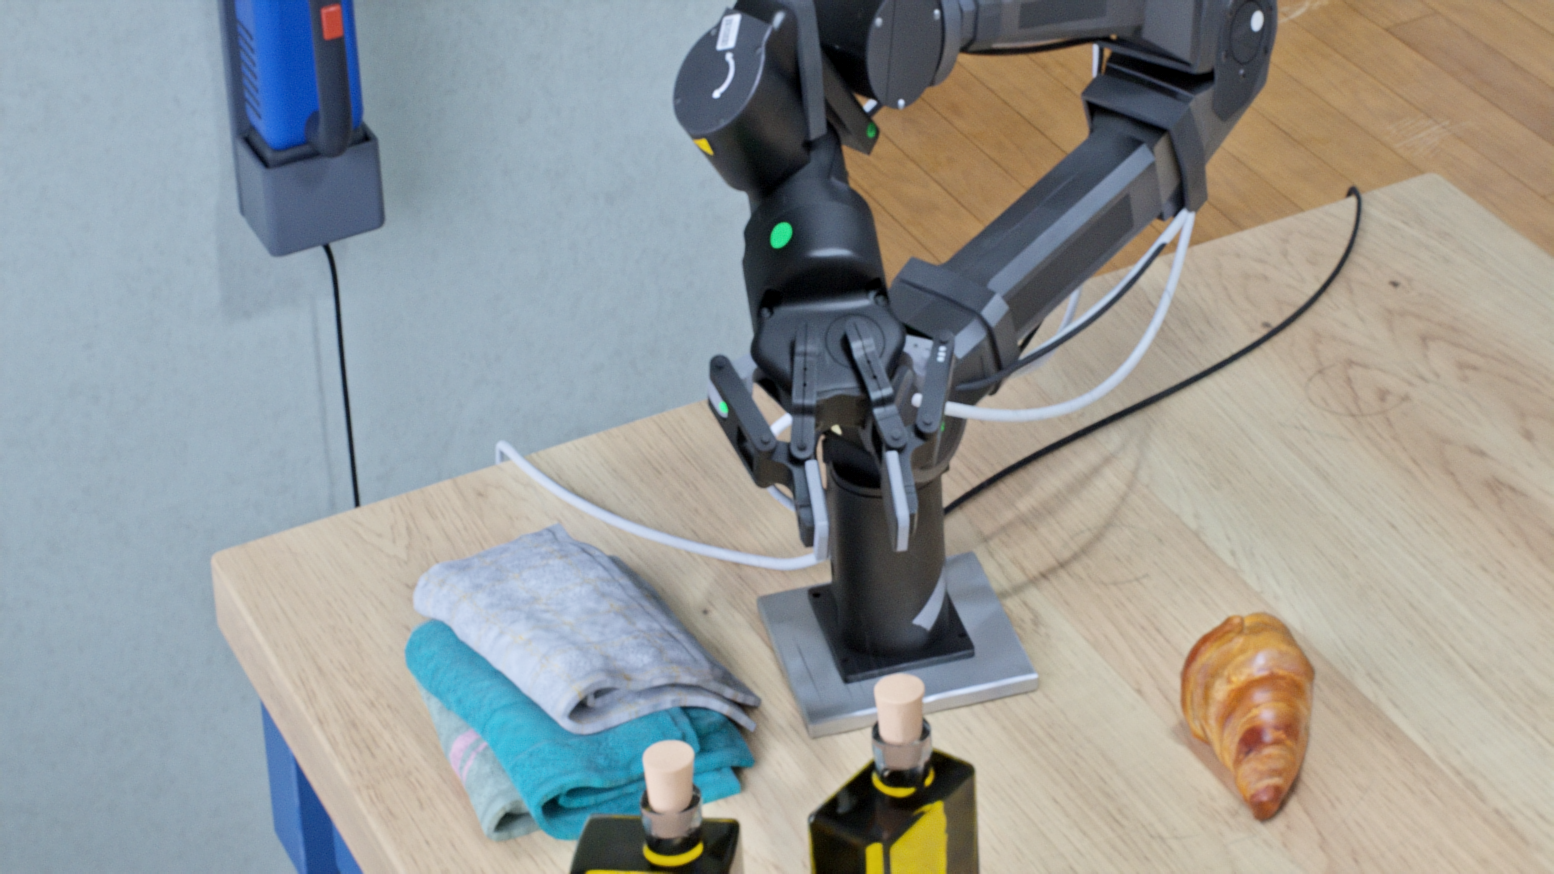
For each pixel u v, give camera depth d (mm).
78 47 2868
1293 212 4691
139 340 2953
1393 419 2508
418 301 3040
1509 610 2311
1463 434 2485
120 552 2995
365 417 3049
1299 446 2489
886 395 2085
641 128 3077
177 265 2949
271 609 2422
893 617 2284
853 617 2295
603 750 2201
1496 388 2530
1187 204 2367
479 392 3084
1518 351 2569
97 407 2954
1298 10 5174
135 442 2975
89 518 2977
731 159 2133
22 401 2928
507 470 2543
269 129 2862
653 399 3150
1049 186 2342
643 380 3141
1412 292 2647
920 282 2296
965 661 2292
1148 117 2347
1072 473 2483
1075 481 2475
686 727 2221
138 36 2885
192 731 3064
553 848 2186
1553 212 4638
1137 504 2445
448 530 2485
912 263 2311
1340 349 2590
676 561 2432
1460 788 2166
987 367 2265
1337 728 2224
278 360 3005
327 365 3023
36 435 2940
